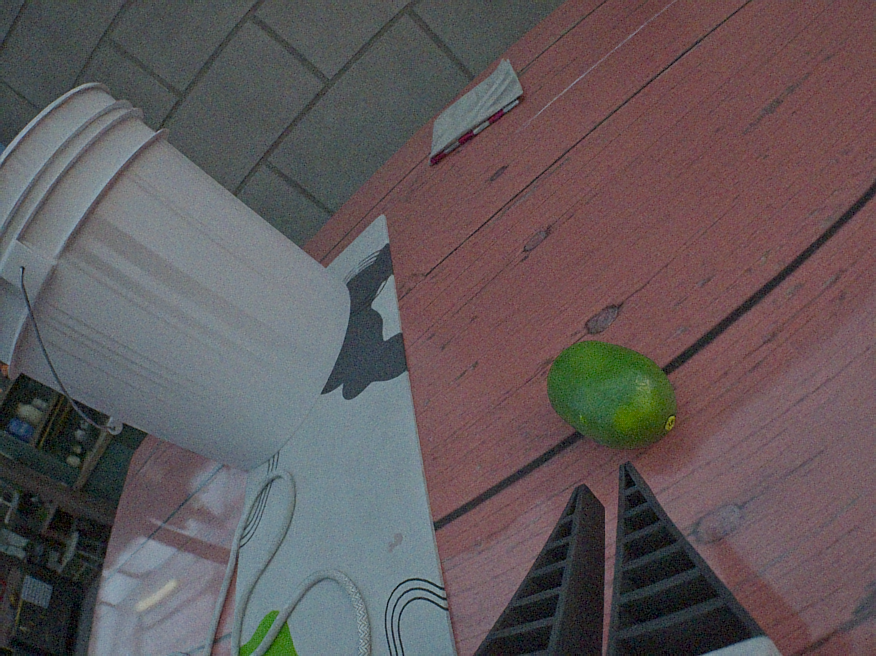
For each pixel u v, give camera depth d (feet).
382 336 1.381
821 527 0.432
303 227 3.100
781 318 0.607
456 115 1.945
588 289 0.927
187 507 1.843
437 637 0.710
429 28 2.471
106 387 1.138
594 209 1.040
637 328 0.795
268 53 2.359
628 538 0.353
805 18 0.825
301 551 1.098
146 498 2.412
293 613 0.988
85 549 11.926
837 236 0.588
